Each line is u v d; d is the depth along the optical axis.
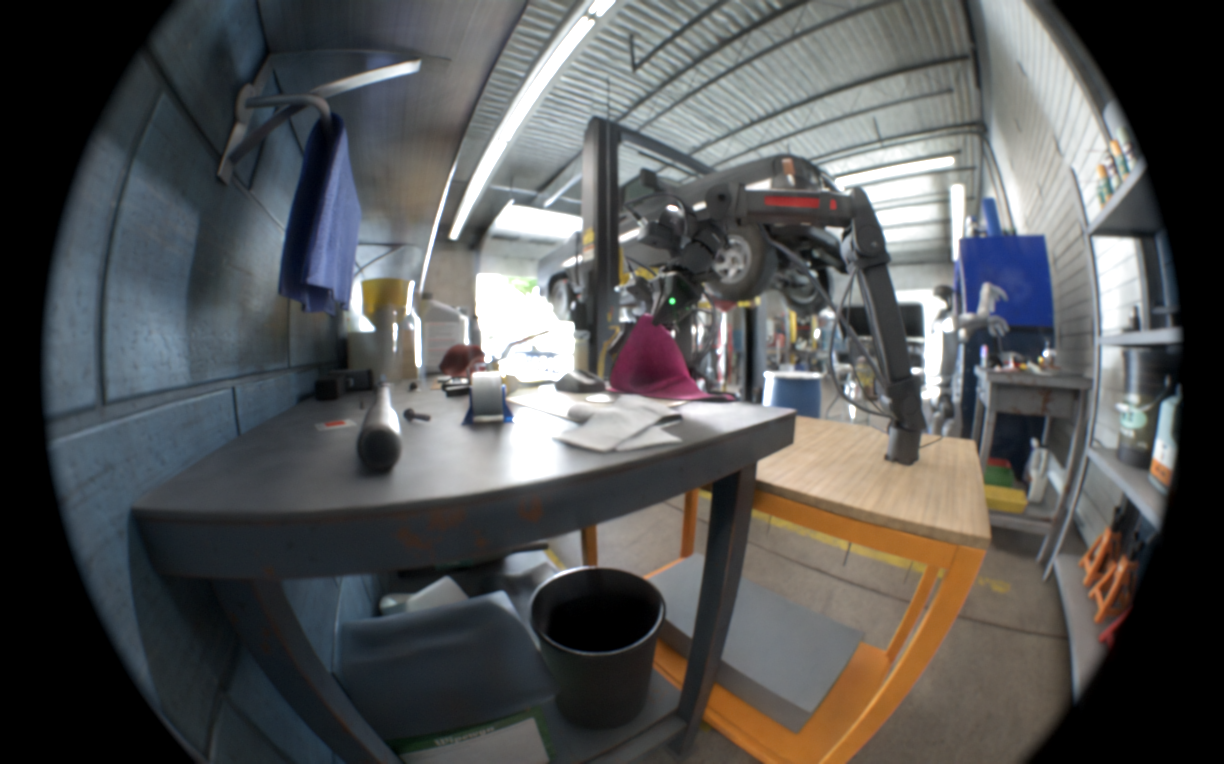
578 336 3.482
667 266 0.522
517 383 0.526
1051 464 0.970
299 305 0.404
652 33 2.553
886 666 0.447
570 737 0.384
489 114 3.938
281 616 0.123
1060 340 0.981
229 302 0.184
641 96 3.788
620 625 0.589
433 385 0.645
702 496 2.017
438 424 0.322
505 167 5.731
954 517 0.224
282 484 0.132
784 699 0.405
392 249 0.837
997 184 2.112
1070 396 0.497
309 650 0.139
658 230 0.473
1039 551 0.534
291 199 0.302
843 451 0.509
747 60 2.388
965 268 1.271
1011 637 0.306
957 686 0.302
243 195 0.172
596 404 0.449
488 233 7.992
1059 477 0.801
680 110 4.057
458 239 8.538
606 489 0.221
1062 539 0.360
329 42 0.140
